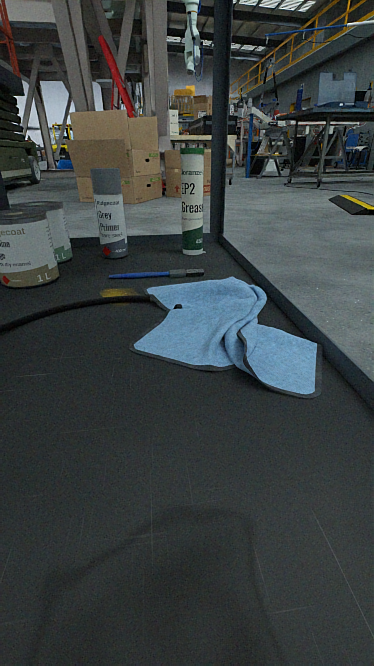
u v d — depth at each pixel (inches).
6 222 22.10
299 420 12.12
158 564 7.89
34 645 6.62
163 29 116.03
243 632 6.77
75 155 112.14
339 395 13.36
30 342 17.41
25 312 20.79
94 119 106.35
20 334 18.21
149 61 137.27
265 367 14.98
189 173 28.92
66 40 115.54
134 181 112.10
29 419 12.29
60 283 25.52
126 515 8.97
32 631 6.82
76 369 15.16
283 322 19.23
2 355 16.29
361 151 345.45
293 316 19.22
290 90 545.76
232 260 30.73
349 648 6.54
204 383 14.13
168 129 149.36
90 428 11.85
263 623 6.89
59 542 8.37
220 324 17.47
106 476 10.07
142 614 7.04
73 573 7.74
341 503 9.23
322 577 7.63
